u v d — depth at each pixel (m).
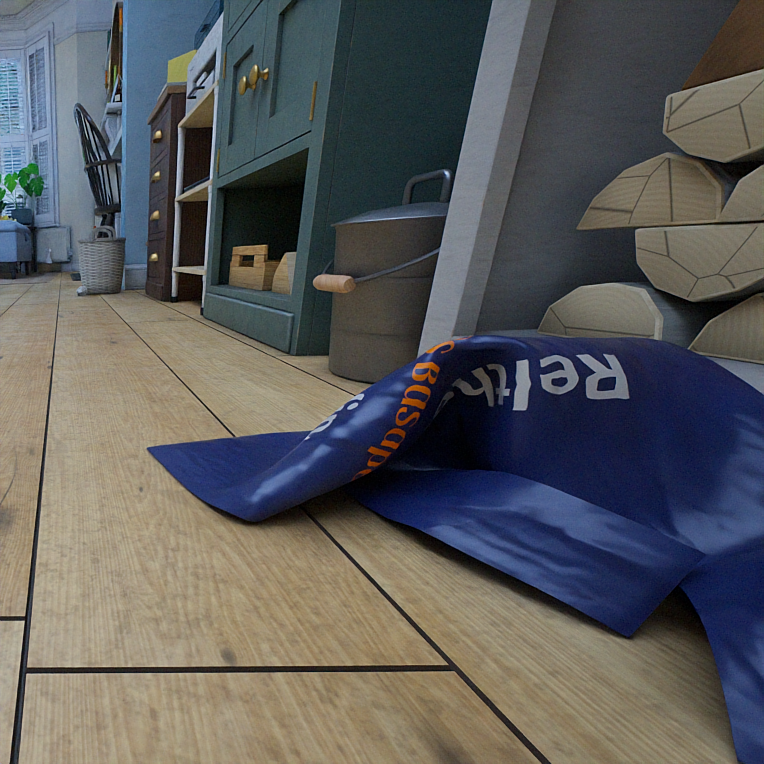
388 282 0.592
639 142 0.435
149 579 0.278
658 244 0.373
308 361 0.789
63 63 5.415
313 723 0.190
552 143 0.437
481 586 0.261
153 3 2.154
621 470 0.270
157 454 0.441
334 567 0.281
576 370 0.272
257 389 0.645
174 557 0.297
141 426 0.525
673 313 0.370
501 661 0.214
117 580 0.278
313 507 0.347
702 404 0.266
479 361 0.299
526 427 0.281
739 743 0.169
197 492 0.369
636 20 0.407
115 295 2.229
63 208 5.948
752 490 0.247
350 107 0.709
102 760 0.179
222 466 0.405
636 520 0.266
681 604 0.242
